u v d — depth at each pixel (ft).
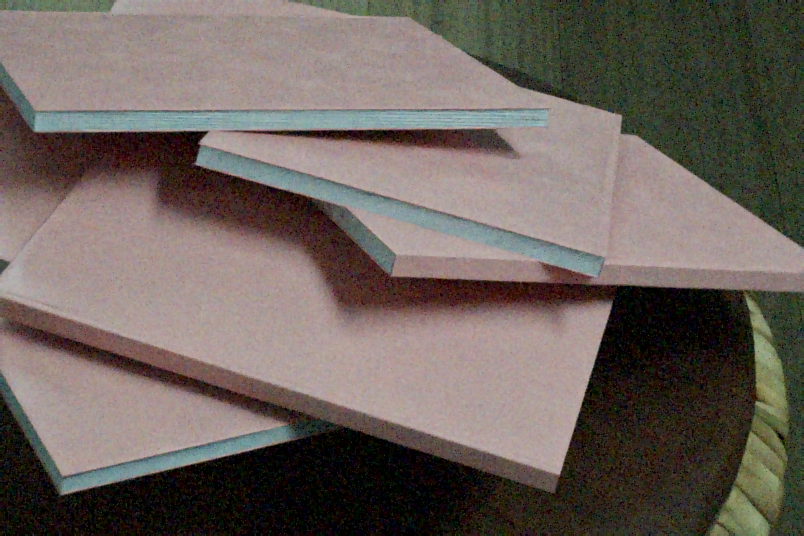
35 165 2.682
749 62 5.759
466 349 2.467
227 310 2.440
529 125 2.747
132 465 2.276
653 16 5.904
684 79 5.697
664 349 2.900
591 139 2.989
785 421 2.943
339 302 2.499
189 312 2.421
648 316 2.947
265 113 2.586
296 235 2.607
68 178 2.671
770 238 2.835
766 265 2.708
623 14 5.908
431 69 2.886
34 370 2.365
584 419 2.800
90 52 2.769
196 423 2.340
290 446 2.752
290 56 2.872
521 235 2.485
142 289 2.442
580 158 2.873
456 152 2.744
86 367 2.389
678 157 5.455
